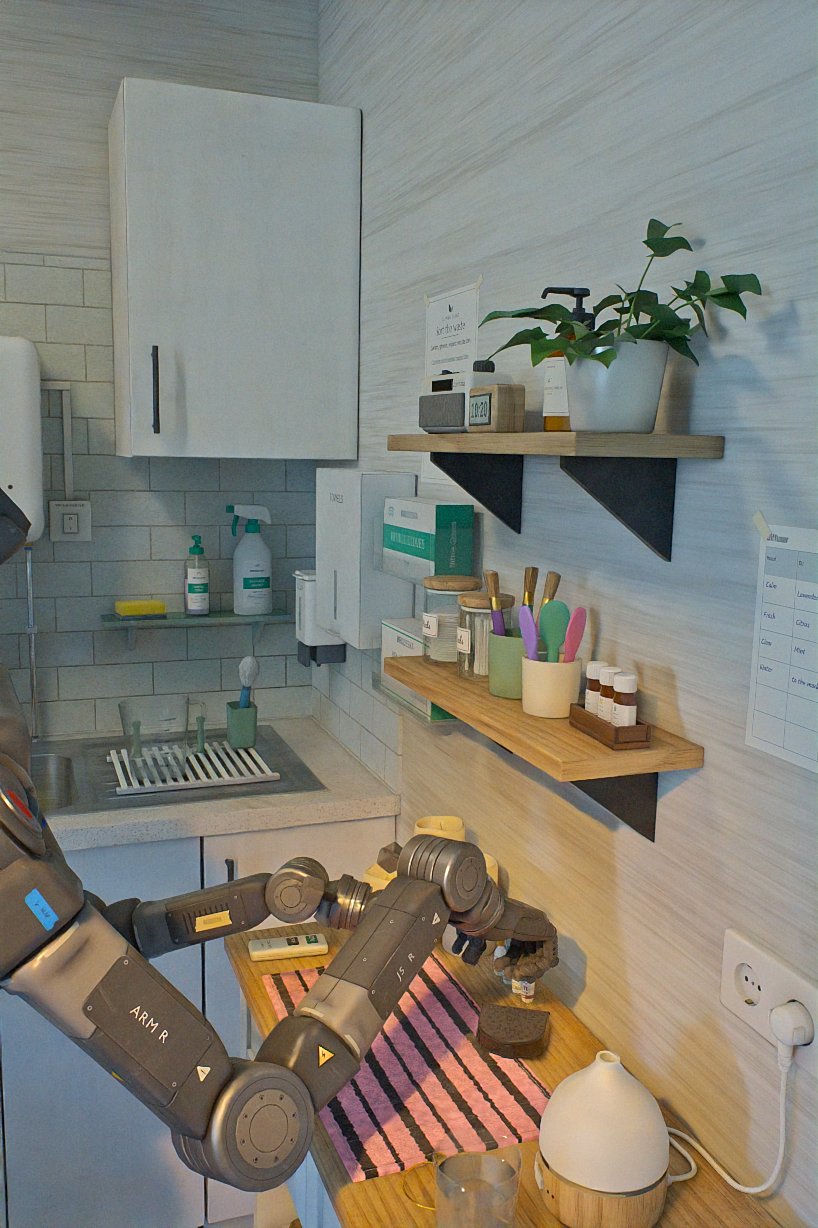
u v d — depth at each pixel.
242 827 1.830
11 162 2.083
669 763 1.052
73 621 2.251
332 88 2.168
